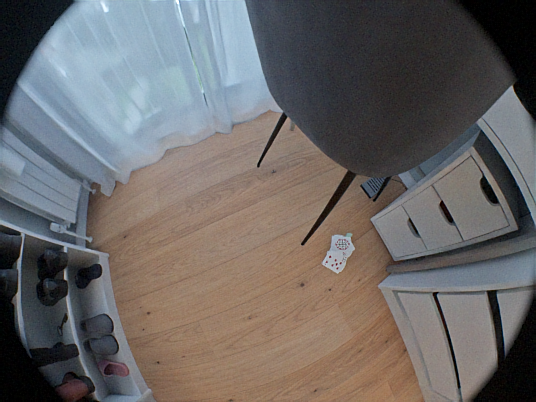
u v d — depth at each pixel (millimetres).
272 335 507
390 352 429
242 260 629
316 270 608
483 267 166
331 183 769
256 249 646
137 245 643
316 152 849
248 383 415
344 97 150
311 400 369
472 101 58
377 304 533
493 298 150
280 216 703
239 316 538
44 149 378
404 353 412
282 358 465
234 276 603
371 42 77
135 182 793
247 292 578
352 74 118
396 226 516
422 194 364
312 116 229
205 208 720
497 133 92
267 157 834
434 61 54
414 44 54
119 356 356
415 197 394
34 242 216
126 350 405
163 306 538
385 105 121
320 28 97
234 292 577
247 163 819
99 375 266
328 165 814
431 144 136
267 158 831
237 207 721
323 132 237
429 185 330
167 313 527
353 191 751
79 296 436
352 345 469
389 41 66
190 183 777
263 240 661
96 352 294
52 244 294
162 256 627
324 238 661
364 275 589
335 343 480
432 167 564
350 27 77
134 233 667
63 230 442
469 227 227
